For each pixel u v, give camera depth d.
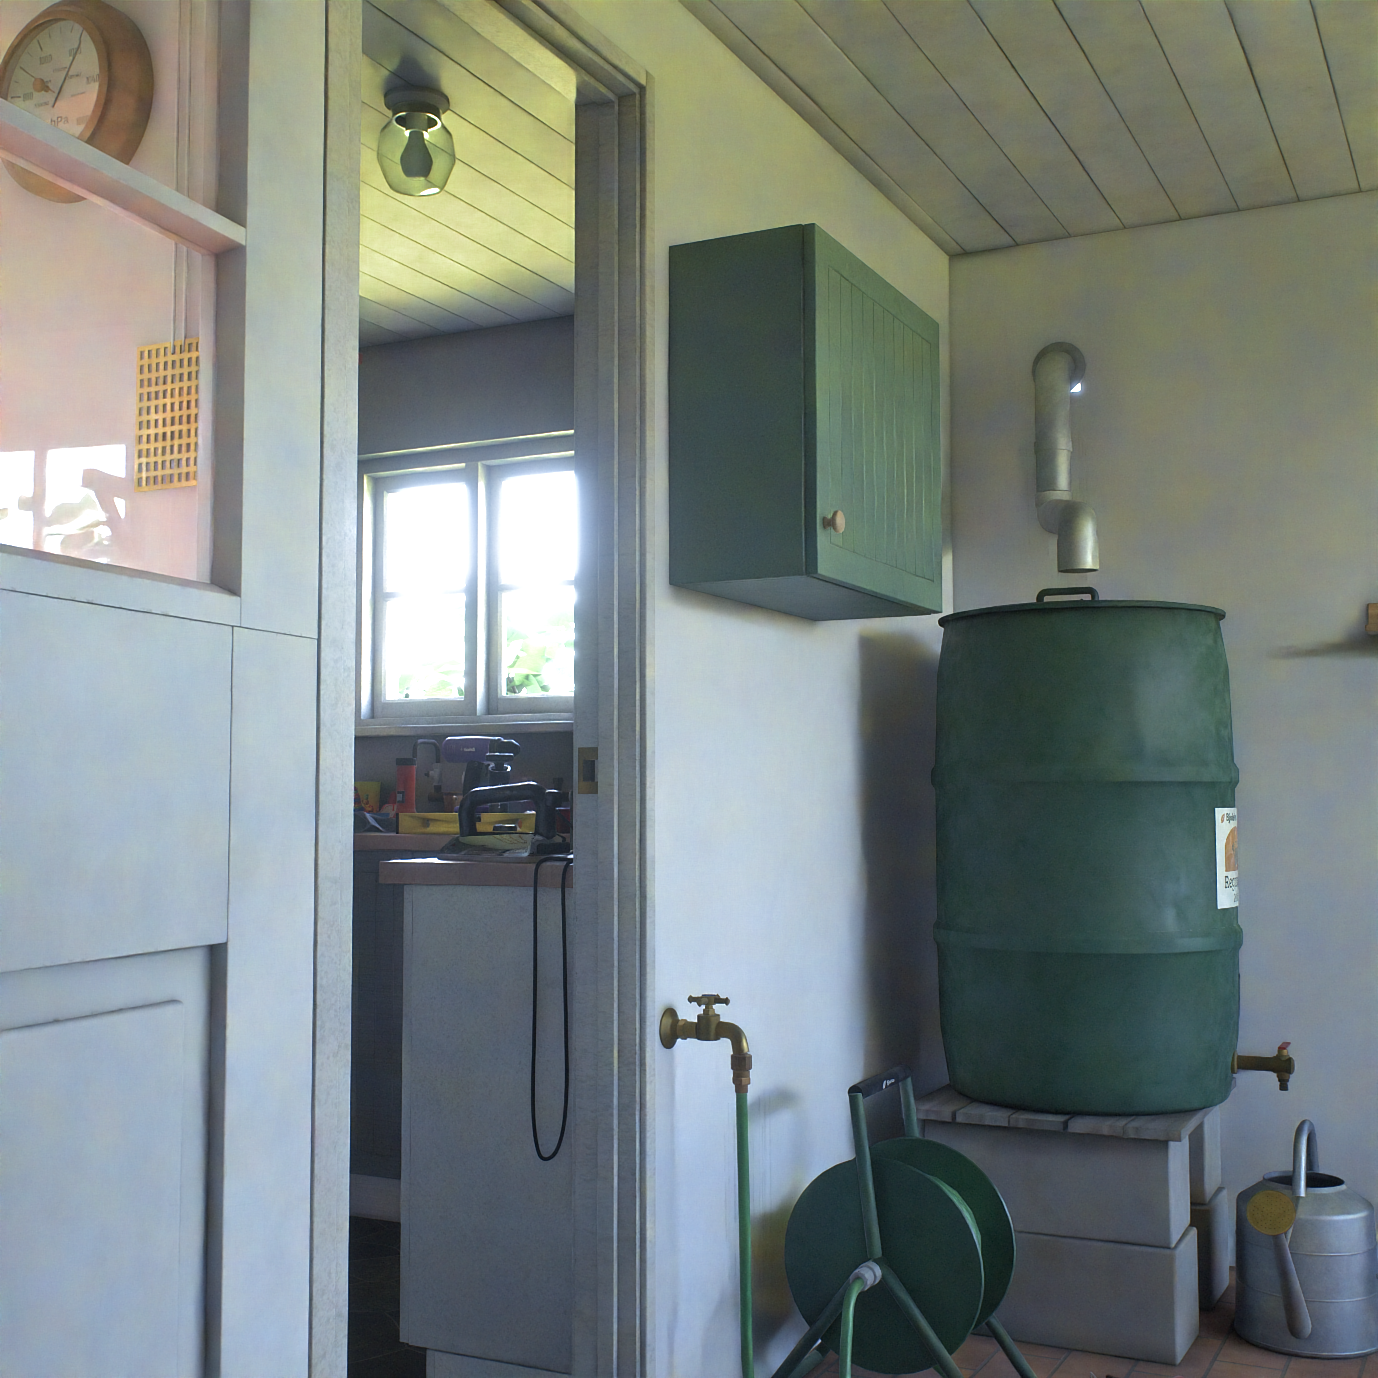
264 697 1.187
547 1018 2.501
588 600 2.429
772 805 2.805
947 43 2.724
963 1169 2.693
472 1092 2.553
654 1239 2.357
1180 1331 2.814
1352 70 2.830
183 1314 1.107
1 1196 0.948
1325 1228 2.849
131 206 1.087
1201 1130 3.130
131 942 1.048
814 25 2.659
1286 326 3.449
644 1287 2.334
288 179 1.232
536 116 3.010
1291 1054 3.364
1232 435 3.486
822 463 2.407
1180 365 3.543
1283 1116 3.364
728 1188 2.606
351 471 1.367
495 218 3.539
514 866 2.531
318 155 1.270
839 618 2.954
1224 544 3.480
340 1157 1.328
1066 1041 2.899
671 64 2.549
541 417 4.266
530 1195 2.496
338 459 1.335
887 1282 2.522
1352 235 3.401
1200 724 2.968
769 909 2.781
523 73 2.832
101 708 1.028
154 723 1.074
